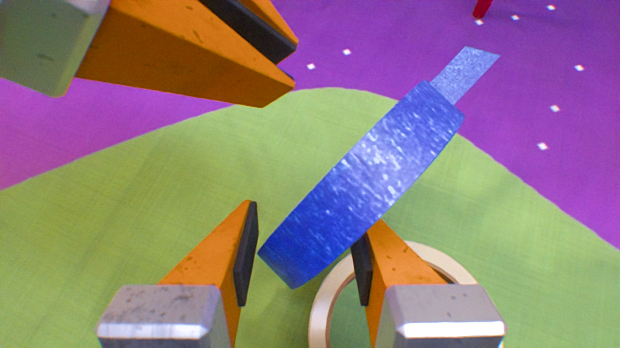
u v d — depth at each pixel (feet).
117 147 0.878
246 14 0.267
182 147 0.870
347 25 1.018
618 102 0.876
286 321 0.696
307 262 0.274
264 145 0.863
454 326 0.187
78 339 0.695
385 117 0.254
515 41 0.971
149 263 0.754
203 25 0.214
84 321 0.709
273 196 0.807
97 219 0.800
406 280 0.234
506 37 0.978
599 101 0.879
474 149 0.836
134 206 0.810
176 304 0.196
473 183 0.800
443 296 0.204
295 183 0.818
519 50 0.957
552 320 0.675
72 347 0.689
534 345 0.659
